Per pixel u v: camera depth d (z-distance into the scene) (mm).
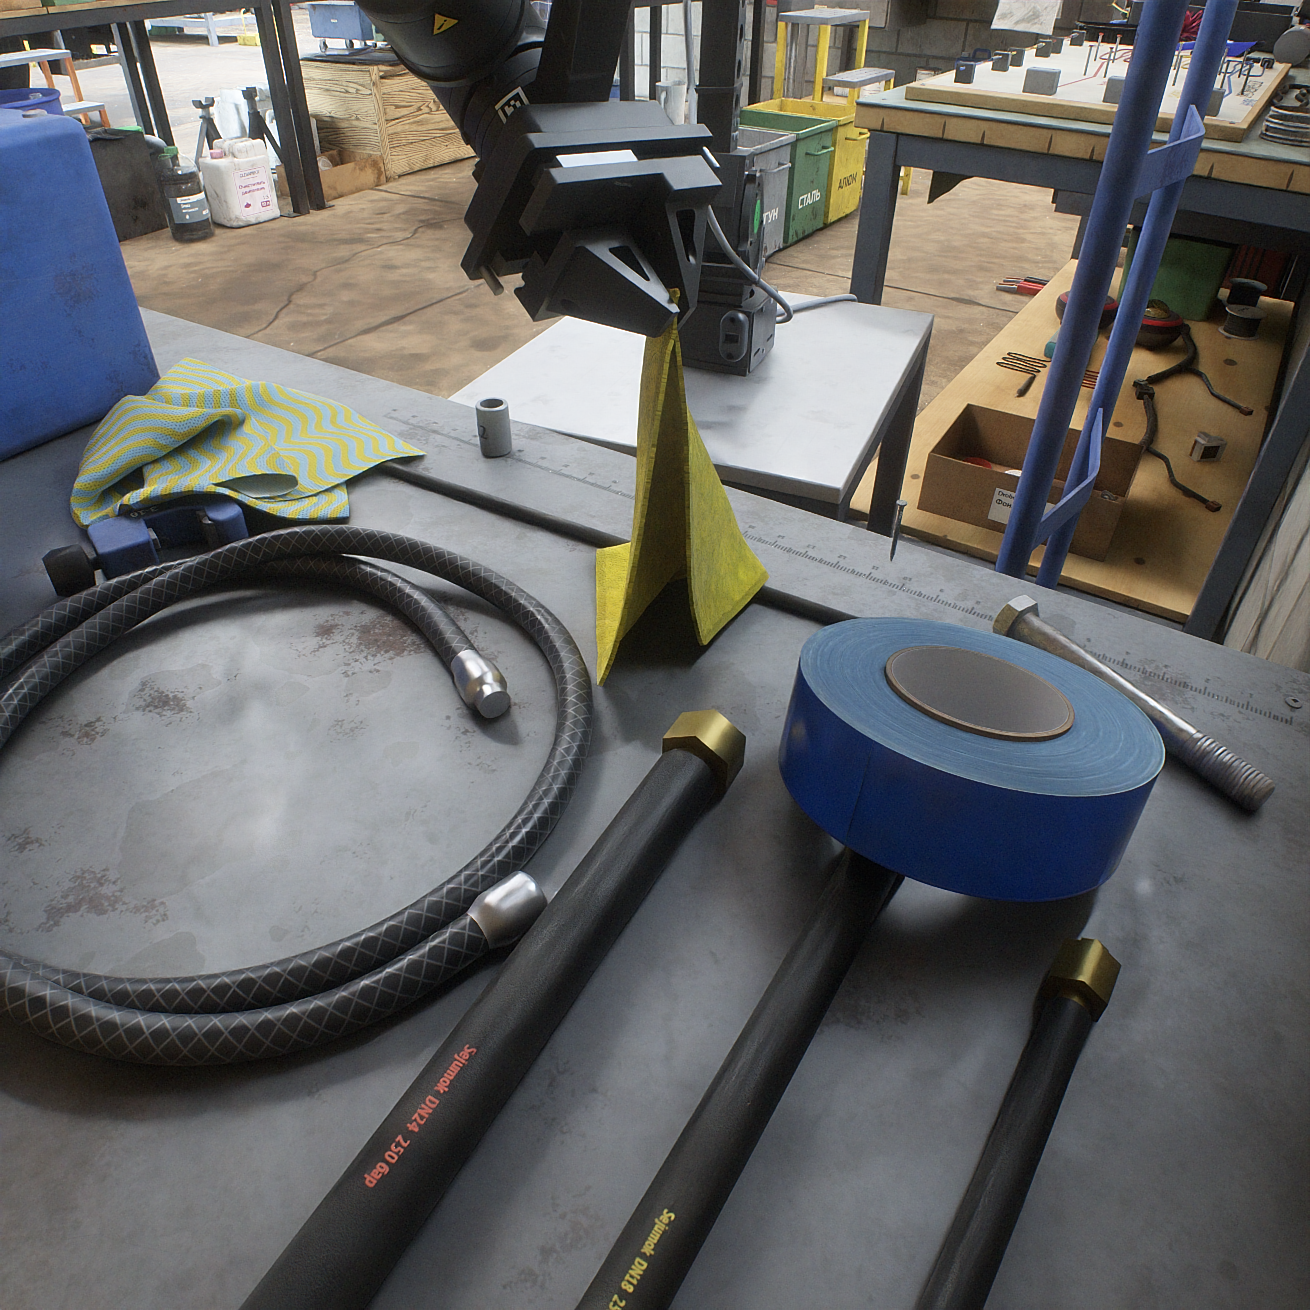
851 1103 298
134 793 398
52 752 417
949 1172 281
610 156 361
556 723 435
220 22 9156
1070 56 1587
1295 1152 283
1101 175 616
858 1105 297
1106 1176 279
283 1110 294
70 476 618
